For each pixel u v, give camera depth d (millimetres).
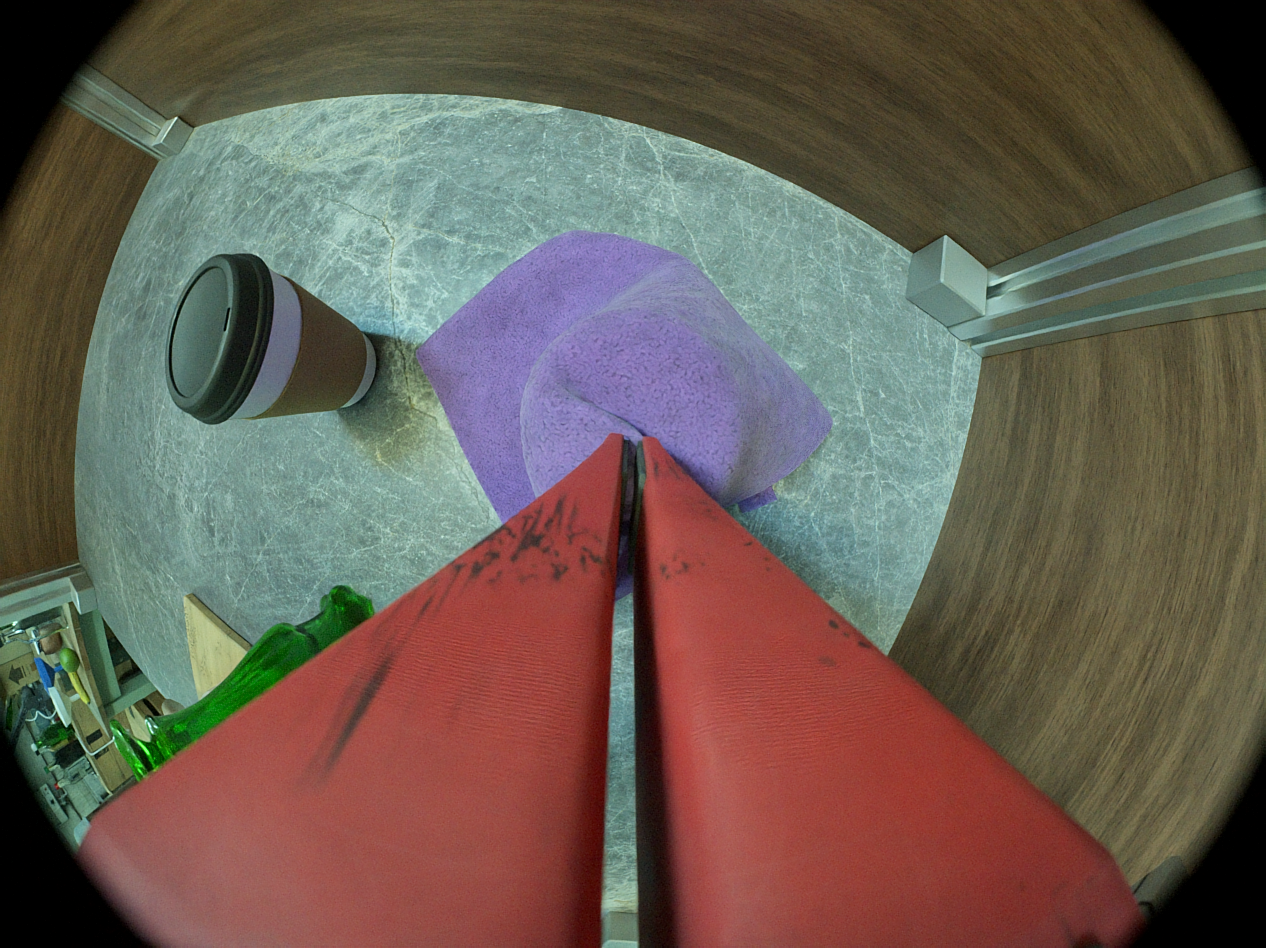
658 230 190
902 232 186
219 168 158
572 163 184
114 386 160
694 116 165
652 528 54
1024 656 119
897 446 205
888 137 125
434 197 181
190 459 177
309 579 189
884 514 207
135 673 570
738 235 193
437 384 182
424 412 189
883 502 207
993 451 183
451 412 187
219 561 183
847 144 143
